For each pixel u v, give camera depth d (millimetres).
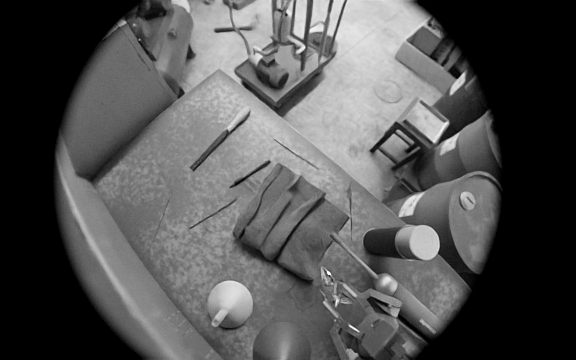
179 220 522
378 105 1603
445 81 1552
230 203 532
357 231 509
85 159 548
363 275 477
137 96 560
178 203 536
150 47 1123
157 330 95
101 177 561
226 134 583
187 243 505
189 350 101
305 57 1395
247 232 460
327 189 542
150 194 544
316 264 480
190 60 1779
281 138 588
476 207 640
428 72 1622
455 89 1162
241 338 438
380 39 1846
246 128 600
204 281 478
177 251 499
